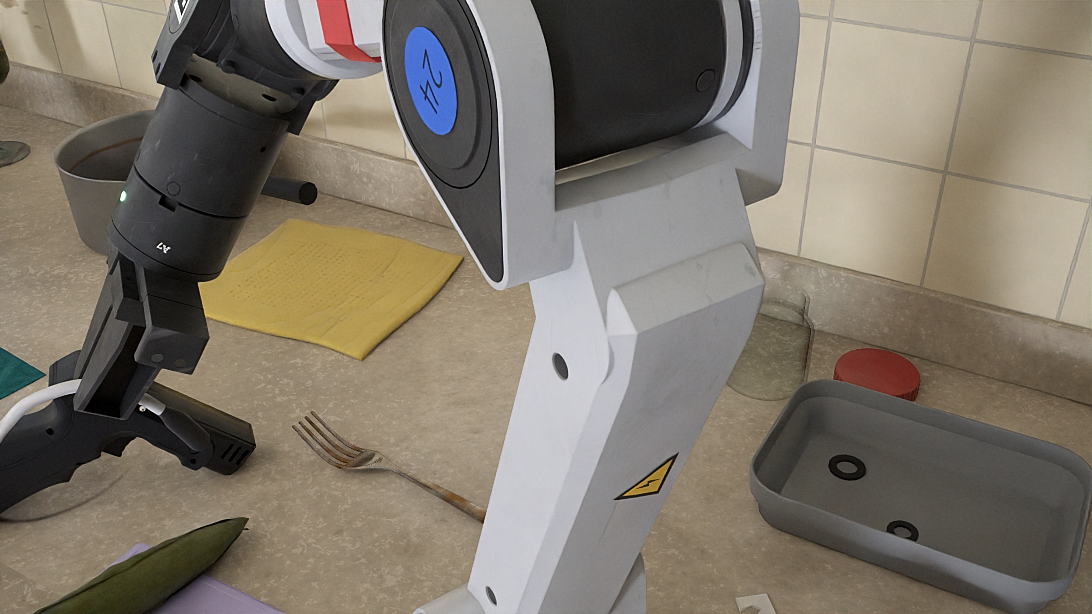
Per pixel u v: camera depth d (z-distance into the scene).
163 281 0.499
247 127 0.479
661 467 0.333
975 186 0.790
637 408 0.290
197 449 0.591
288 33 0.394
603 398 0.282
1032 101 0.741
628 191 0.269
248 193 0.502
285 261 1.010
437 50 0.251
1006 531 0.702
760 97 0.280
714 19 0.264
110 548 0.705
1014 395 0.830
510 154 0.244
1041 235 0.782
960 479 0.745
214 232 0.502
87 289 0.979
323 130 1.102
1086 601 0.657
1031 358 0.823
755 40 0.273
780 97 0.285
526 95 0.239
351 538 0.710
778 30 0.273
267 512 0.731
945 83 0.765
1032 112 0.745
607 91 0.254
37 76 1.290
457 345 0.897
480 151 0.252
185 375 0.866
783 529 0.703
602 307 0.266
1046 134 0.747
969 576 0.636
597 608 0.413
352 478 0.759
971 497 0.729
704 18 0.263
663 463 0.332
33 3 1.241
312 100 0.496
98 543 0.709
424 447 0.787
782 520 0.699
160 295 0.487
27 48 1.287
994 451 0.739
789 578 0.676
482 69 0.239
